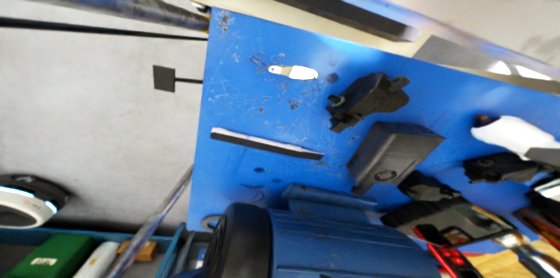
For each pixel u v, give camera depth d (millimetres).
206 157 252
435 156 256
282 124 217
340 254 213
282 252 195
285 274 182
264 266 181
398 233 285
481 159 245
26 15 729
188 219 366
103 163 1293
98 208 1684
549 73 206
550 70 190
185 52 826
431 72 179
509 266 1131
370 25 508
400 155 204
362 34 606
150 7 155
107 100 976
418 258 243
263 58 168
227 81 182
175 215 1786
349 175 281
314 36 157
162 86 652
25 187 1277
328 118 212
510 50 169
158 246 1842
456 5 145
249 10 559
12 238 1687
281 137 230
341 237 233
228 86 185
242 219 215
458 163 266
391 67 175
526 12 149
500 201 337
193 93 956
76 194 1535
